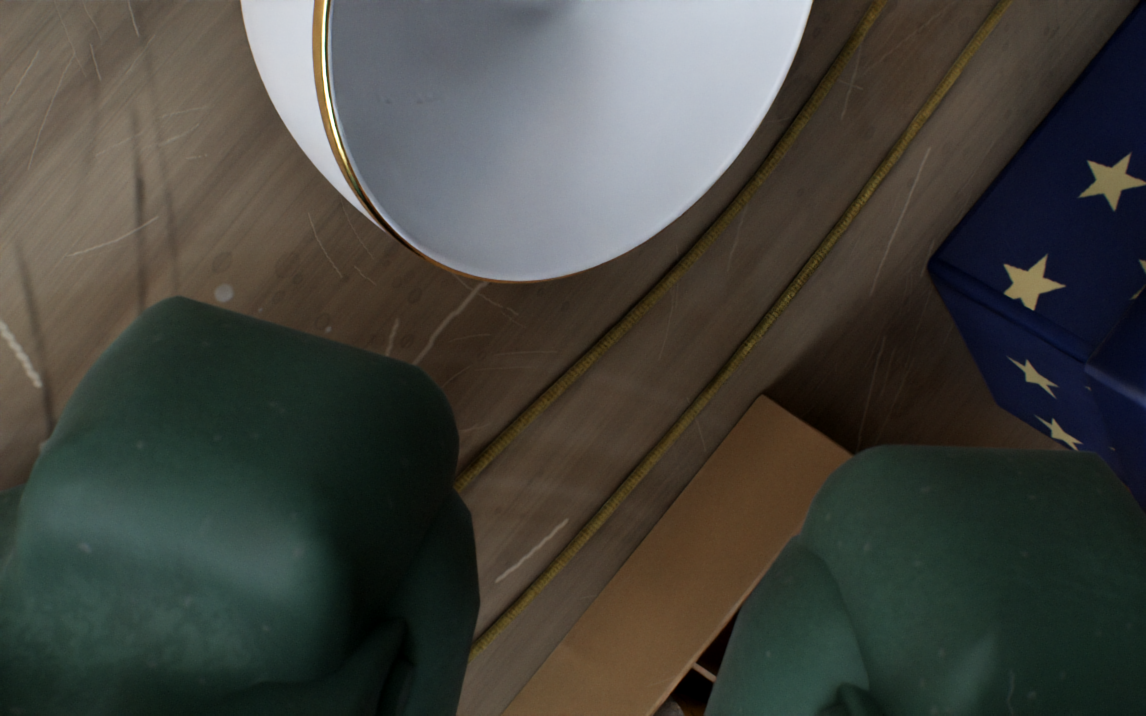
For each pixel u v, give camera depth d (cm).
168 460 5.7
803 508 38.9
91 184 26.3
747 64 27.2
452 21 28.3
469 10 28.4
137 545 5.7
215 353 6.2
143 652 5.7
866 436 45.4
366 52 27.3
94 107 25.7
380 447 6.0
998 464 6.6
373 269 31.1
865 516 6.6
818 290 40.6
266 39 22.3
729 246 37.6
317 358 6.3
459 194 27.0
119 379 6.0
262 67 23.1
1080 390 41.6
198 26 26.2
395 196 25.8
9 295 26.3
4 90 24.5
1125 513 6.6
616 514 39.7
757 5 27.1
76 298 27.2
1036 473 6.6
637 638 39.6
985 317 42.6
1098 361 38.6
